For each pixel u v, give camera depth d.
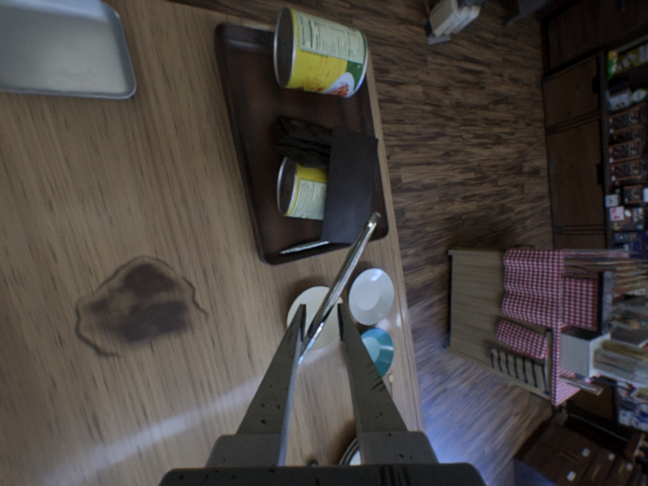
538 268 1.332
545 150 2.674
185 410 0.288
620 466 2.156
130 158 0.260
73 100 0.239
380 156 0.424
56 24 0.231
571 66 2.376
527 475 2.329
